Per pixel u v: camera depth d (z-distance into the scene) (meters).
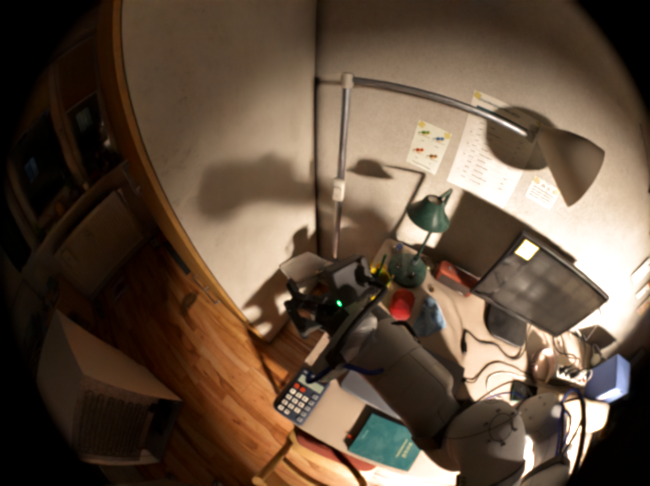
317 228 1.138
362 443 0.358
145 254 1.564
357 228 0.965
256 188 0.613
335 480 0.626
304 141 0.706
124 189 1.246
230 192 0.529
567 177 0.227
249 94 0.422
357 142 0.687
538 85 0.249
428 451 0.121
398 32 0.370
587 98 0.152
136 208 1.436
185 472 0.463
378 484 0.595
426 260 0.771
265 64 0.404
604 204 0.244
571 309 0.343
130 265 1.454
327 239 1.151
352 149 0.717
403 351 0.182
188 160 0.375
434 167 0.590
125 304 1.186
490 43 0.261
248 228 0.658
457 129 0.475
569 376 0.327
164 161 0.322
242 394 0.959
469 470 0.063
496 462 0.056
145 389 0.592
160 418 0.629
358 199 0.853
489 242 0.618
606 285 0.301
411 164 0.630
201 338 1.158
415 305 0.649
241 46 0.319
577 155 0.188
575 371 0.306
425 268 0.725
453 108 0.444
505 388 0.418
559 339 0.482
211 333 1.195
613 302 0.273
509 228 0.541
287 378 1.064
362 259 0.216
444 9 0.258
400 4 0.302
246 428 0.814
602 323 0.337
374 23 0.378
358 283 0.208
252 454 0.699
